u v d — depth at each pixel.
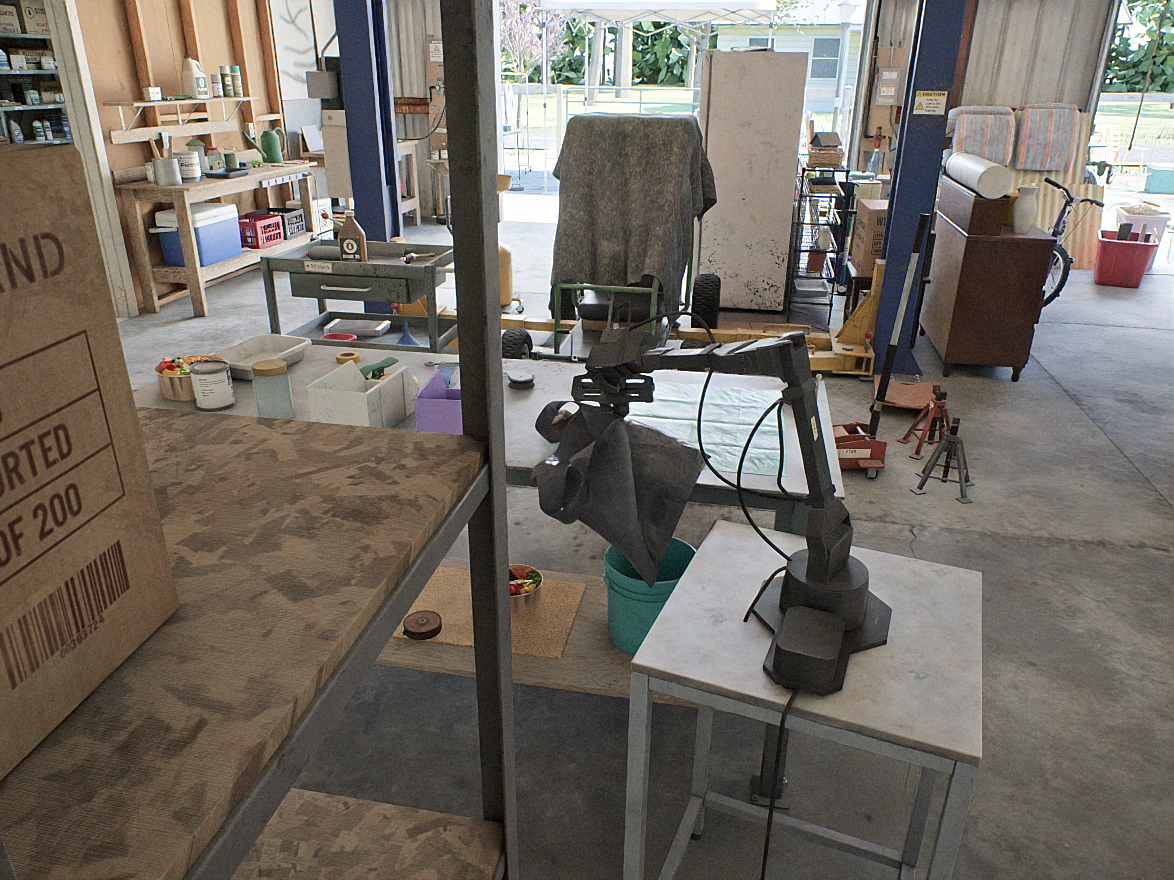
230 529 0.543
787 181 5.670
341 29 4.686
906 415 4.307
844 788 2.063
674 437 1.756
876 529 3.232
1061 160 7.523
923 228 3.337
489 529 0.724
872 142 8.460
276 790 0.379
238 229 6.261
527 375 2.190
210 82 6.591
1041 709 2.326
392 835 0.836
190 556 0.513
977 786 2.073
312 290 3.569
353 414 1.822
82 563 0.384
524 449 1.830
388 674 2.433
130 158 5.822
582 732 2.228
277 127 6.927
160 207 6.156
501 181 5.455
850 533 1.305
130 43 5.731
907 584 1.421
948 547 3.115
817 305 6.307
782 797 2.025
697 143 4.686
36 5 8.364
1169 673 2.472
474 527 0.726
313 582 0.488
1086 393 4.630
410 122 9.453
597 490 1.656
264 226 6.836
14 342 0.338
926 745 1.088
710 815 1.984
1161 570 2.985
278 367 1.912
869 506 3.402
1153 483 3.619
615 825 1.955
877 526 3.253
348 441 0.672
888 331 4.766
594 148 4.597
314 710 0.410
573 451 1.799
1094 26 7.916
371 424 1.831
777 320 5.918
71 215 0.363
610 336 1.554
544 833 1.933
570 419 1.889
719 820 1.971
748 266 5.936
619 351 1.408
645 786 1.325
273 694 0.401
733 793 2.045
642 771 1.299
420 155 9.579
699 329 5.275
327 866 0.803
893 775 2.103
